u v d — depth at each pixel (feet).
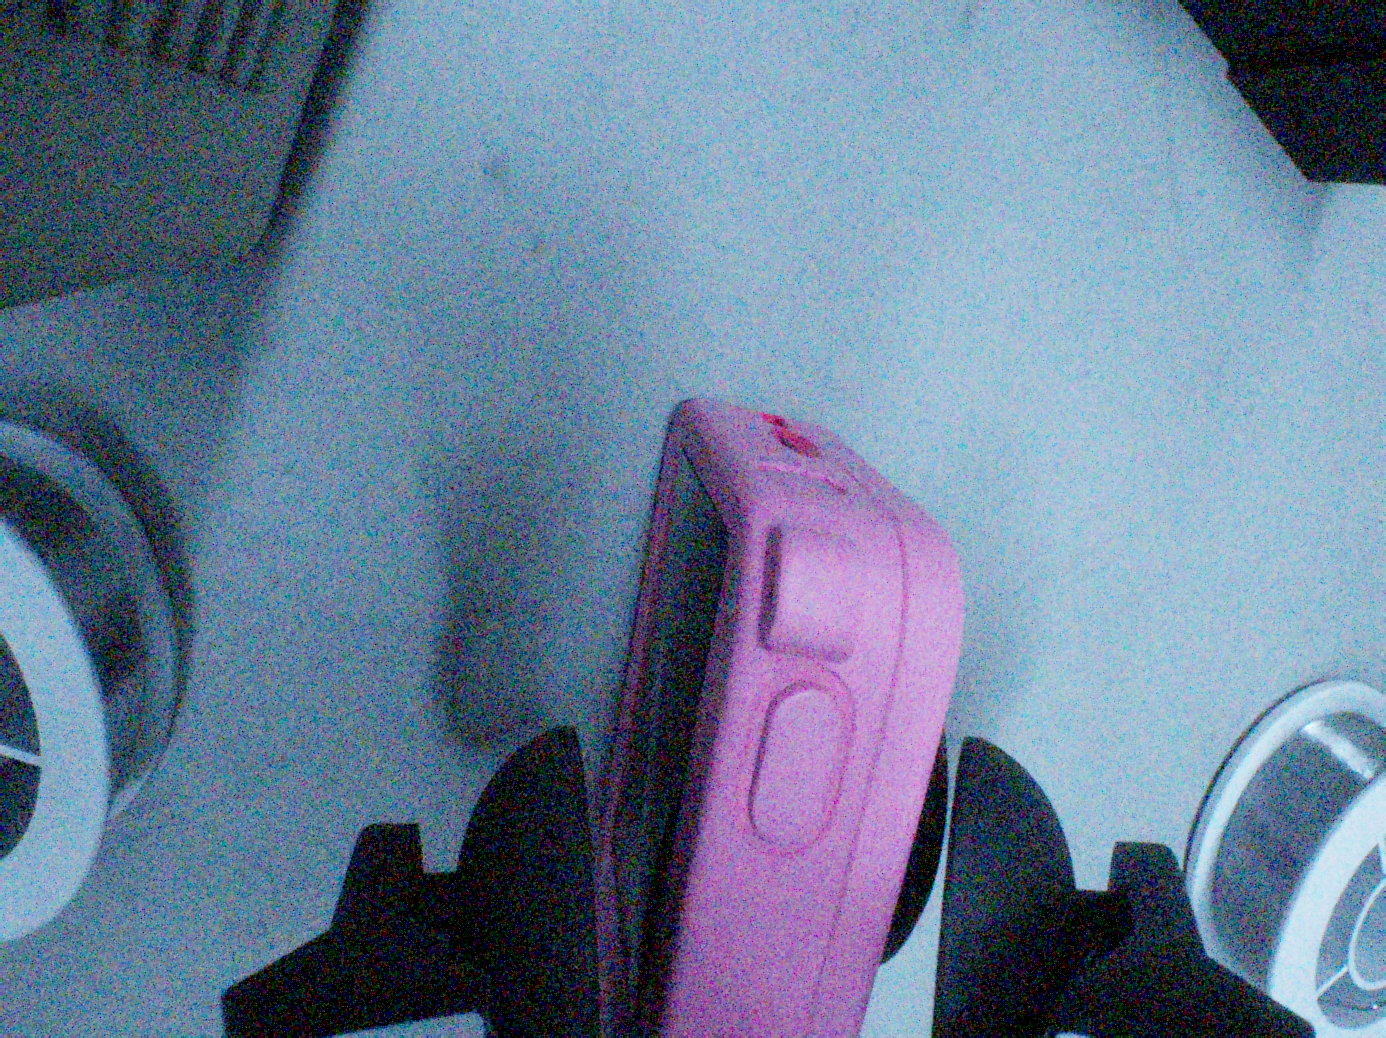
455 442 0.461
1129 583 0.531
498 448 0.465
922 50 0.455
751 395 0.478
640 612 0.473
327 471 0.454
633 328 0.463
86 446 0.433
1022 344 0.493
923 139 0.464
